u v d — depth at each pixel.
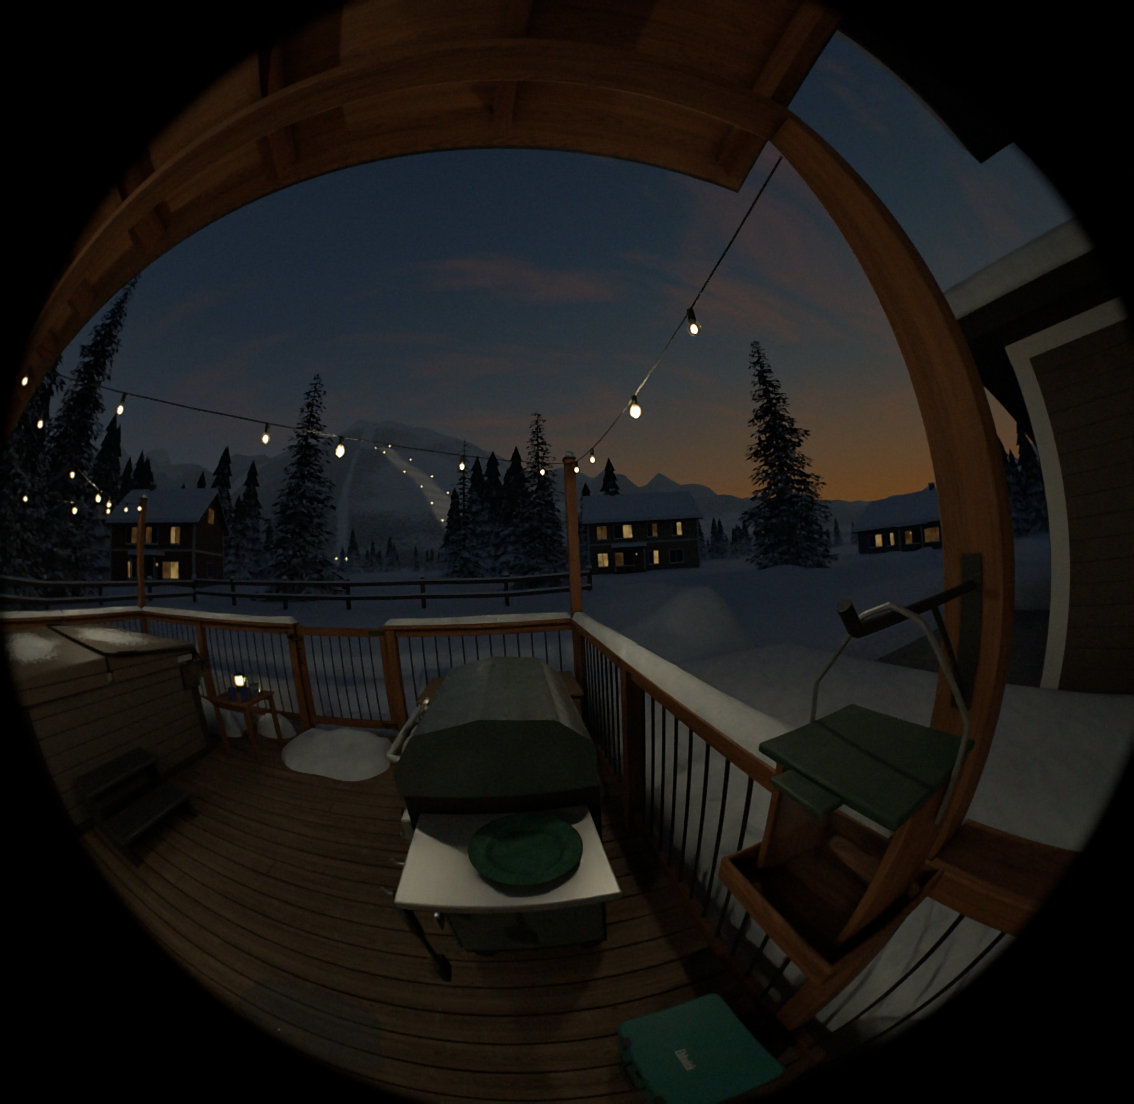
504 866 0.529
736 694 2.535
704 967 0.581
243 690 1.775
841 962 0.078
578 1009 0.439
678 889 0.962
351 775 1.881
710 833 1.157
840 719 0.259
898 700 1.692
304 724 2.450
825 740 0.232
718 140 0.519
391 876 1.056
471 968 0.603
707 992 0.451
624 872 1.230
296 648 2.527
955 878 0.115
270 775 1.588
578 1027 0.349
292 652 2.506
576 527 3.117
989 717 0.196
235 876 0.569
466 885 0.461
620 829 1.586
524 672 1.206
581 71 0.243
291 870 0.831
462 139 0.501
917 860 0.119
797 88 0.258
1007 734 0.742
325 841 1.159
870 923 0.108
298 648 2.512
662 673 1.215
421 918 0.829
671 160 0.614
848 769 0.181
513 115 0.453
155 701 1.071
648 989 0.517
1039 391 0.909
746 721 0.727
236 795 1.194
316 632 2.604
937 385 0.271
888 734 0.204
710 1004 0.303
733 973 0.472
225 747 1.584
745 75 0.269
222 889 0.430
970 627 0.244
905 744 0.179
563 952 0.737
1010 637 0.214
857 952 0.079
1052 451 0.908
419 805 0.708
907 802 0.119
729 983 0.468
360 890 0.893
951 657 0.228
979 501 0.238
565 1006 0.453
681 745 1.875
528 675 1.172
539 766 0.783
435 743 0.740
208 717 1.857
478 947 0.657
